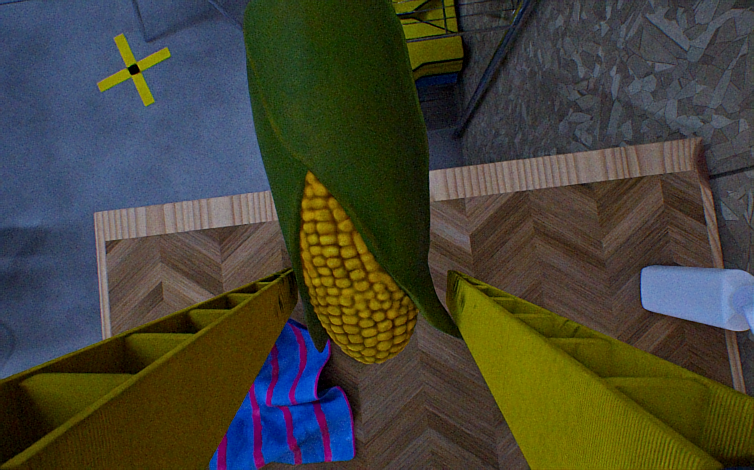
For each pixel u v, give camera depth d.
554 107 0.557
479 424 0.292
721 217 0.299
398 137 0.093
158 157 1.280
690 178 0.295
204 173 1.269
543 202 0.299
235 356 0.067
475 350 0.089
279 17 0.085
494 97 0.831
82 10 1.324
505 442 0.291
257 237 0.309
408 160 0.097
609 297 0.293
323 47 0.084
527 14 0.583
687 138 0.323
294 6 0.085
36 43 1.326
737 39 0.269
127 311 0.311
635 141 0.389
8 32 1.333
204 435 0.055
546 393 0.053
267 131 0.093
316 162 0.085
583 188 0.298
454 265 0.300
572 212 0.298
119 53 1.308
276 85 0.085
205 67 1.289
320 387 0.300
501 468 0.290
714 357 0.286
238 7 1.295
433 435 0.294
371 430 0.296
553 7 0.525
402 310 0.101
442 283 0.300
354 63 0.086
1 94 1.322
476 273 0.299
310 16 0.084
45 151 1.302
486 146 0.939
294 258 0.099
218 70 1.286
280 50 0.085
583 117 0.482
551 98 0.563
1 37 1.334
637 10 0.364
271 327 0.092
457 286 0.109
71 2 1.327
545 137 0.599
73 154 1.296
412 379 0.297
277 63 0.085
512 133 0.745
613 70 0.411
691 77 0.311
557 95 0.543
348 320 0.099
